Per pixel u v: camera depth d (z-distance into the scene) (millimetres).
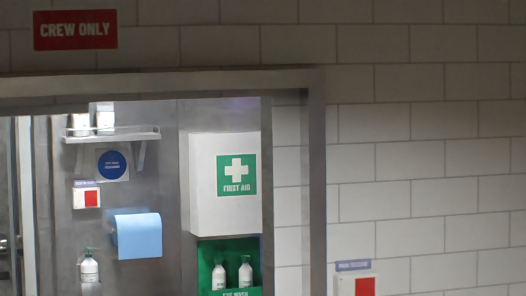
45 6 2769
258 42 2925
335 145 3014
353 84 3008
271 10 2925
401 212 3088
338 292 3024
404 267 3109
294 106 2971
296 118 2976
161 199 5269
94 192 5137
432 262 3131
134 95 2854
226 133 5173
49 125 5092
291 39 2948
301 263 3025
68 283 5132
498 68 3122
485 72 3112
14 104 2776
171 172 5268
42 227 5135
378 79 3026
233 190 5209
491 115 3132
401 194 3082
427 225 3114
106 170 5182
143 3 2834
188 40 2875
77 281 5198
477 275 3176
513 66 3135
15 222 6791
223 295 5306
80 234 5185
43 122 5083
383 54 3022
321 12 2962
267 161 3018
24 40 2765
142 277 5286
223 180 5191
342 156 3022
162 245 5295
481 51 3102
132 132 5194
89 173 5165
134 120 5194
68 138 4962
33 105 2792
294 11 2942
